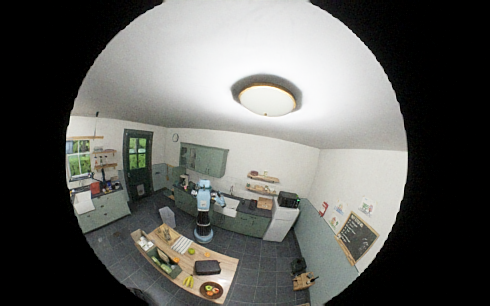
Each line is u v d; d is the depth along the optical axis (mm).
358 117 236
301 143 1978
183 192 2331
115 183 1082
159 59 182
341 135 625
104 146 823
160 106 809
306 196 2096
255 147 2361
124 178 1539
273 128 1316
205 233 1573
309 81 258
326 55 88
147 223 1417
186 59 235
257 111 581
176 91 525
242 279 774
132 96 418
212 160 2299
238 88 488
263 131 1697
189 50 186
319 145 1551
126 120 1352
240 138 2434
